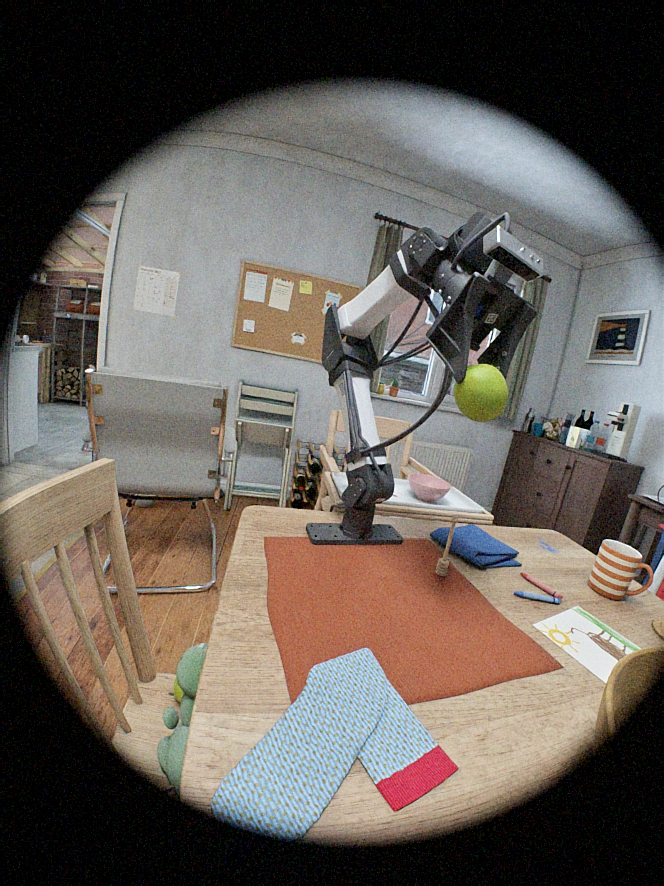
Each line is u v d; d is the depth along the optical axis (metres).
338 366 0.627
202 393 1.264
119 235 1.958
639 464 2.127
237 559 0.511
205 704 0.275
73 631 1.063
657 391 2.024
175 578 1.522
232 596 0.427
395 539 0.661
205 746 0.237
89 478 0.408
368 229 2.303
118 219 1.912
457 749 0.275
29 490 0.315
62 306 4.430
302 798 0.212
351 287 2.384
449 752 0.271
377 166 2.100
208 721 0.260
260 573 0.489
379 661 0.368
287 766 0.235
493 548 0.672
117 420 1.199
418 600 0.497
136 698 0.501
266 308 2.302
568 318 2.836
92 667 0.955
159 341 2.212
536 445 2.662
